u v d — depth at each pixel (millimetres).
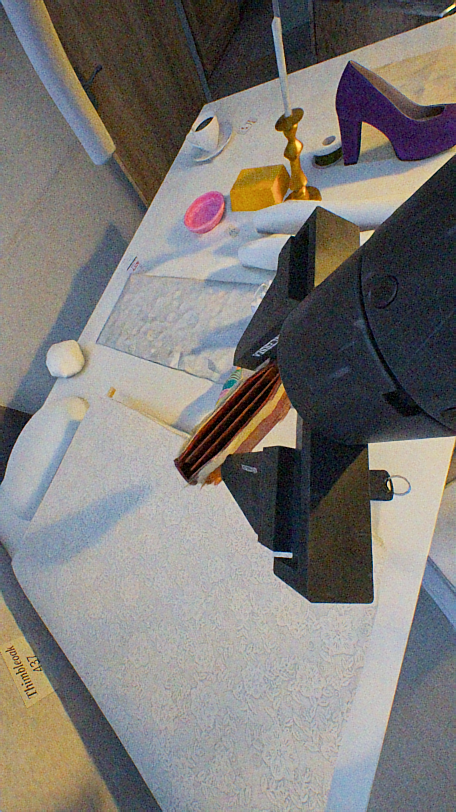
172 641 321
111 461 459
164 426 450
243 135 783
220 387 519
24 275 1467
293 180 533
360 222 459
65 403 638
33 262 1487
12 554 608
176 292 668
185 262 698
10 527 642
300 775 239
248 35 3048
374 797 828
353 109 478
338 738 240
